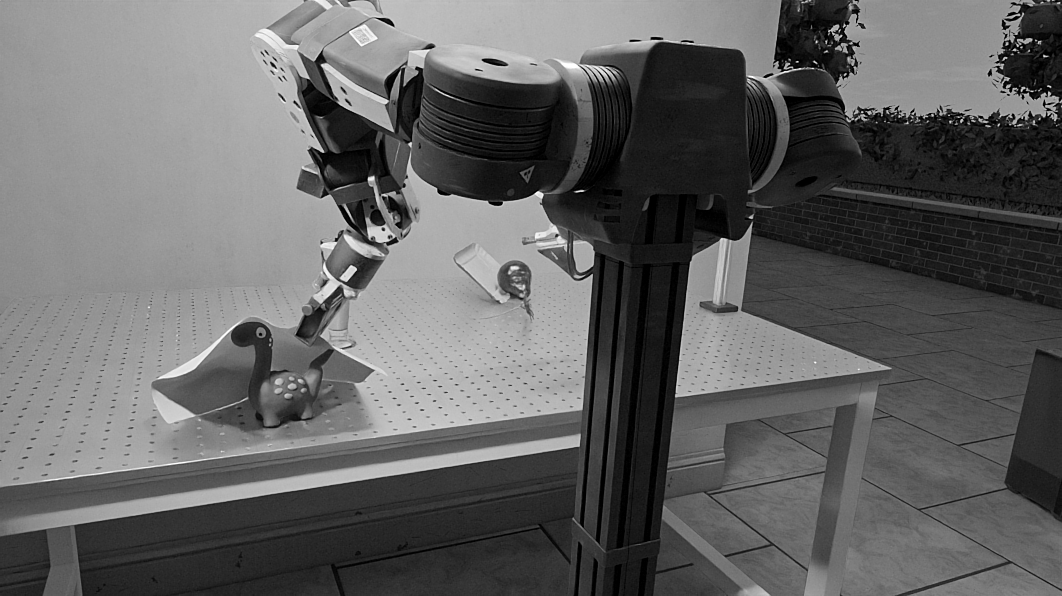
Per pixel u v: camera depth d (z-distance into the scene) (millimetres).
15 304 1373
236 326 872
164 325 1291
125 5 1463
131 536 1731
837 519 1313
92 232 1540
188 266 1632
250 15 1556
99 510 796
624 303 618
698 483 2399
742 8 2033
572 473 2203
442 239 1854
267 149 1636
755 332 1431
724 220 645
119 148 1521
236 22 1549
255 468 855
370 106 582
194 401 941
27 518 769
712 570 1649
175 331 1260
